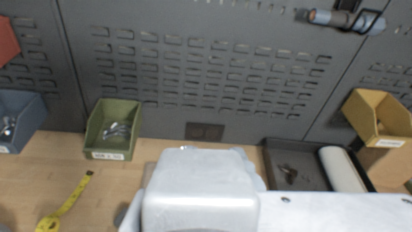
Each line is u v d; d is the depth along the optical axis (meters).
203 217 0.056
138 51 0.501
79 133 0.667
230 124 0.666
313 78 0.568
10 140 0.522
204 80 0.560
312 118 0.663
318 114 0.657
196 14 0.453
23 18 0.519
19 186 0.524
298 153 0.737
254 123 0.667
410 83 0.591
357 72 0.561
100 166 0.596
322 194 0.098
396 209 0.090
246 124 0.669
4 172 0.543
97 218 0.498
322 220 0.081
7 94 0.551
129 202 0.536
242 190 0.060
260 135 0.704
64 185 0.542
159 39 0.485
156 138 0.693
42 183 0.538
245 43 0.499
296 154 0.732
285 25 0.475
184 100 0.599
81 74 0.534
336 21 0.416
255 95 0.598
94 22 0.455
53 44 0.482
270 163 0.634
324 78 0.570
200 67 0.535
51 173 0.560
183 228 0.056
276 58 0.527
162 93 0.581
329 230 0.076
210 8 0.447
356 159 0.695
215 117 0.645
